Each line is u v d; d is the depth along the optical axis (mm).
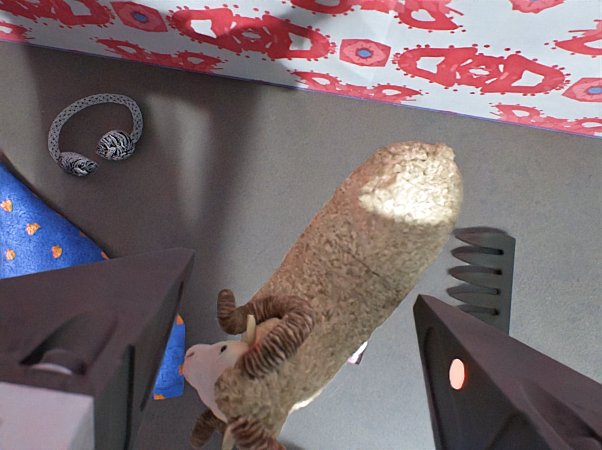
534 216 372
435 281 363
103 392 53
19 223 347
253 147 382
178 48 358
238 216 372
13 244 348
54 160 380
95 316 72
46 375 54
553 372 87
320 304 113
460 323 103
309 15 288
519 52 288
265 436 96
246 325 110
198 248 367
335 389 348
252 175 378
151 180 377
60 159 355
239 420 94
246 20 305
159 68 394
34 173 378
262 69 368
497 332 103
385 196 114
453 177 119
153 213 372
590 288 362
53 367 55
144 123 386
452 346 95
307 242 120
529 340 355
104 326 71
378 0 263
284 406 102
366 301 113
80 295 76
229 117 387
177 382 338
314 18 290
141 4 309
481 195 375
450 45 293
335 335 114
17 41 395
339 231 115
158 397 331
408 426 344
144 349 73
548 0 240
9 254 349
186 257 107
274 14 294
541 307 359
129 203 374
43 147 382
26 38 387
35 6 334
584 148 382
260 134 384
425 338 111
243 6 291
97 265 90
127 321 71
